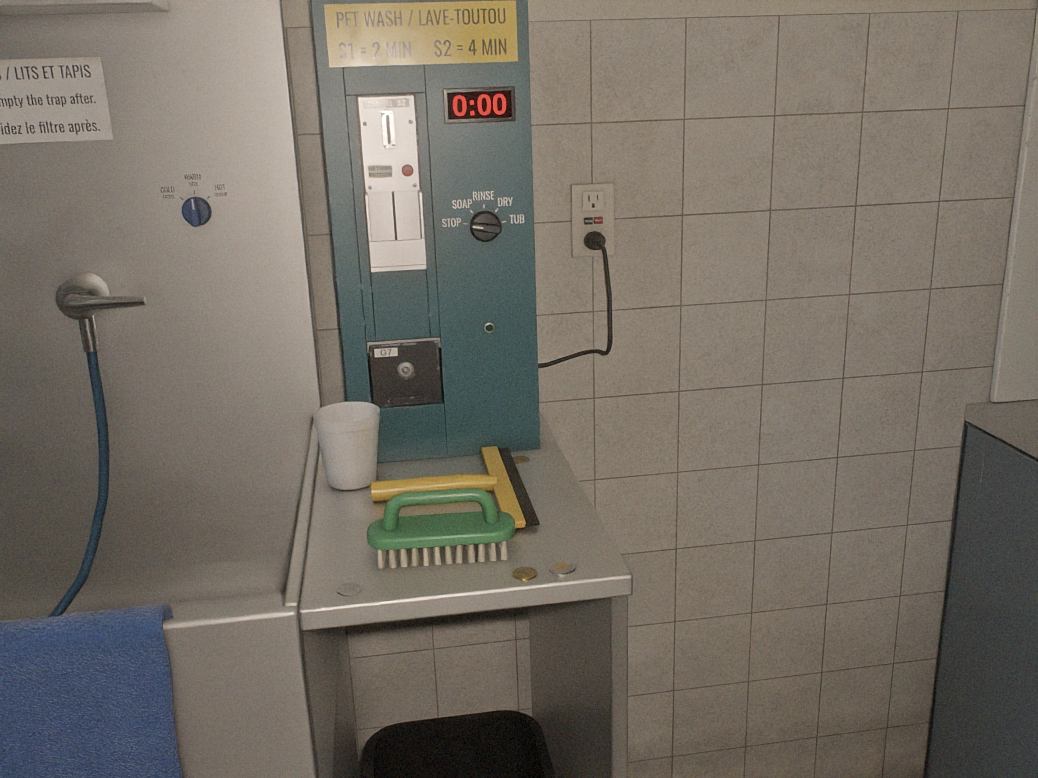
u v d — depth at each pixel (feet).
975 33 5.006
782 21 4.836
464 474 3.888
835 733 6.238
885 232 5.258
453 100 3.849
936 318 5.461
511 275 4.107
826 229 5.201
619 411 5.331
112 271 4.554
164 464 4.870
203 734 3.133
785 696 6.088
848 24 4.891
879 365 5.494
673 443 5.441
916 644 6.125
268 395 4.847
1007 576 4.761
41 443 4.744
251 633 3.052
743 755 6.176
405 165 3.865
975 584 5.032
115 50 4.277
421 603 3.113
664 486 5.513
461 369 4.197
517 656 5.699
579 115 4.820
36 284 4.519
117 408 4.750
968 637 5.132
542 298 5.072
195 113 4.404
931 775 5.609
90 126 4.351
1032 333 4.877
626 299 5.144
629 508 5.520
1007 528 4.731
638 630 5.774
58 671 2.971
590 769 3.925
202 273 4.620
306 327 4.774
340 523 3.672
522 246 4.077
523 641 5.675
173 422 4.814
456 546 3.317
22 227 4.435
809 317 5.339
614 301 5.137
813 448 5.589
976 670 5.083
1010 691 4.809
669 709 5.981
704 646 5.881
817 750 6.257
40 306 4.551
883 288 5.355
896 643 6.098
